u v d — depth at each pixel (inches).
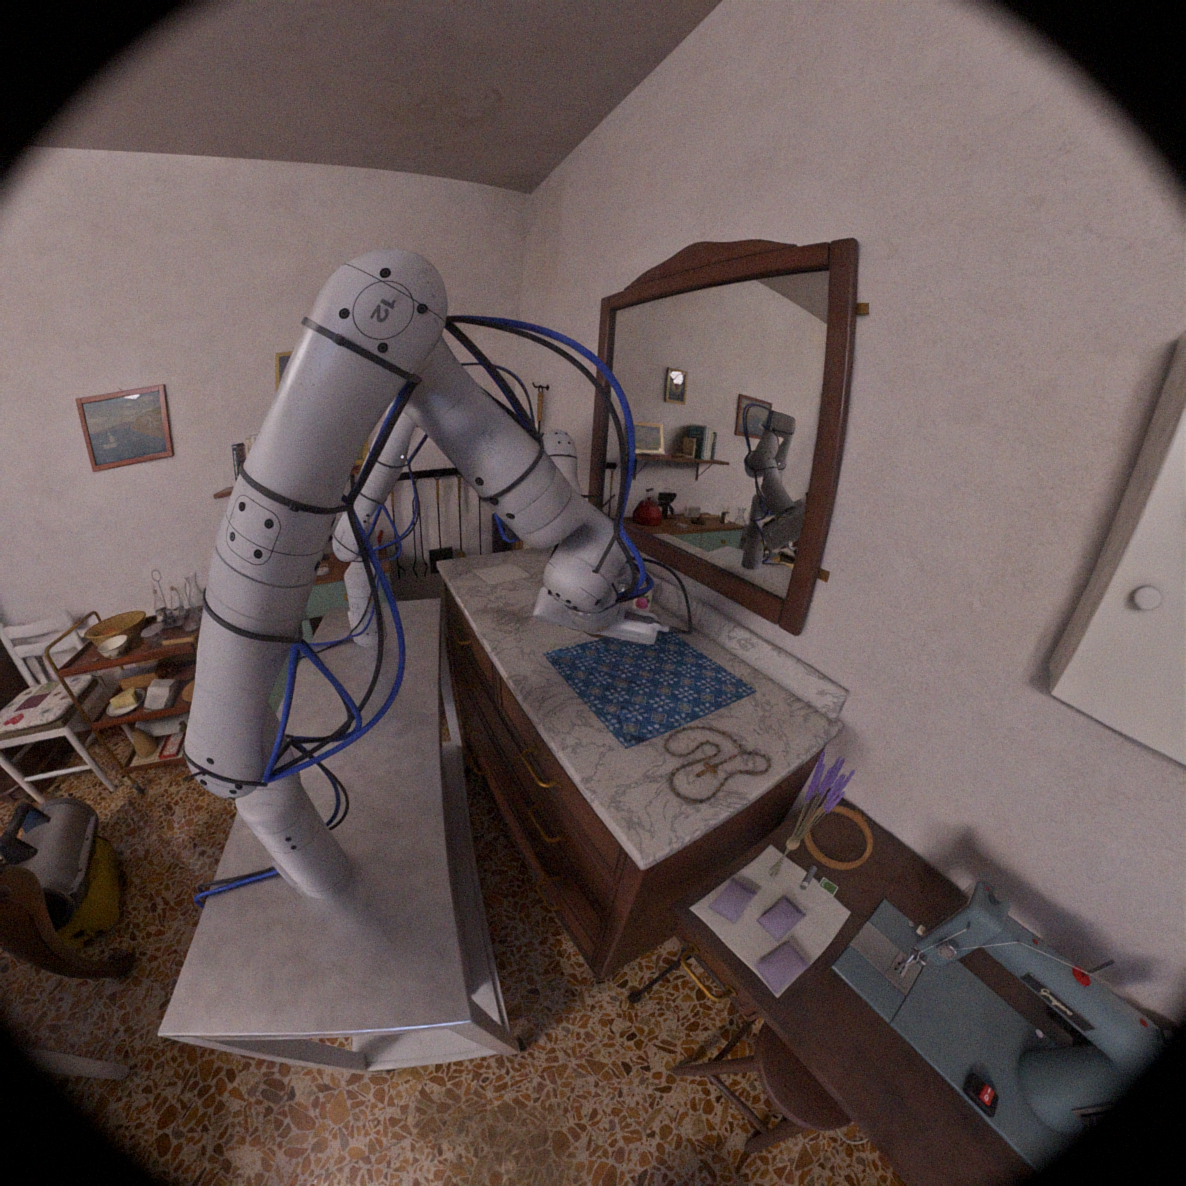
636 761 24.37
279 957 11.56
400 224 46.84
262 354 45.75
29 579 32.54
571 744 25.47
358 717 13.05
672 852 18.75
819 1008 13.03
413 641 40.76
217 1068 16.59
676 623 41.62
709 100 20.77
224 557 8.05
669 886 23.88
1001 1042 8.73
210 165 26.63
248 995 9.49
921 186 12.54
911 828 22.11
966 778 18.52
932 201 12.49
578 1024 29.17
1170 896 7.26
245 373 45.46
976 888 11.54
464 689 55.73
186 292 33.77
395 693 14.00
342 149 32.79
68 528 35.01
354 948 13.29
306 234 39.82
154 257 28.64
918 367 17.72
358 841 19.30
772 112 17.27
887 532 22.94
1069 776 12.46
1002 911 9.97
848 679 27.38
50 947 13.95
